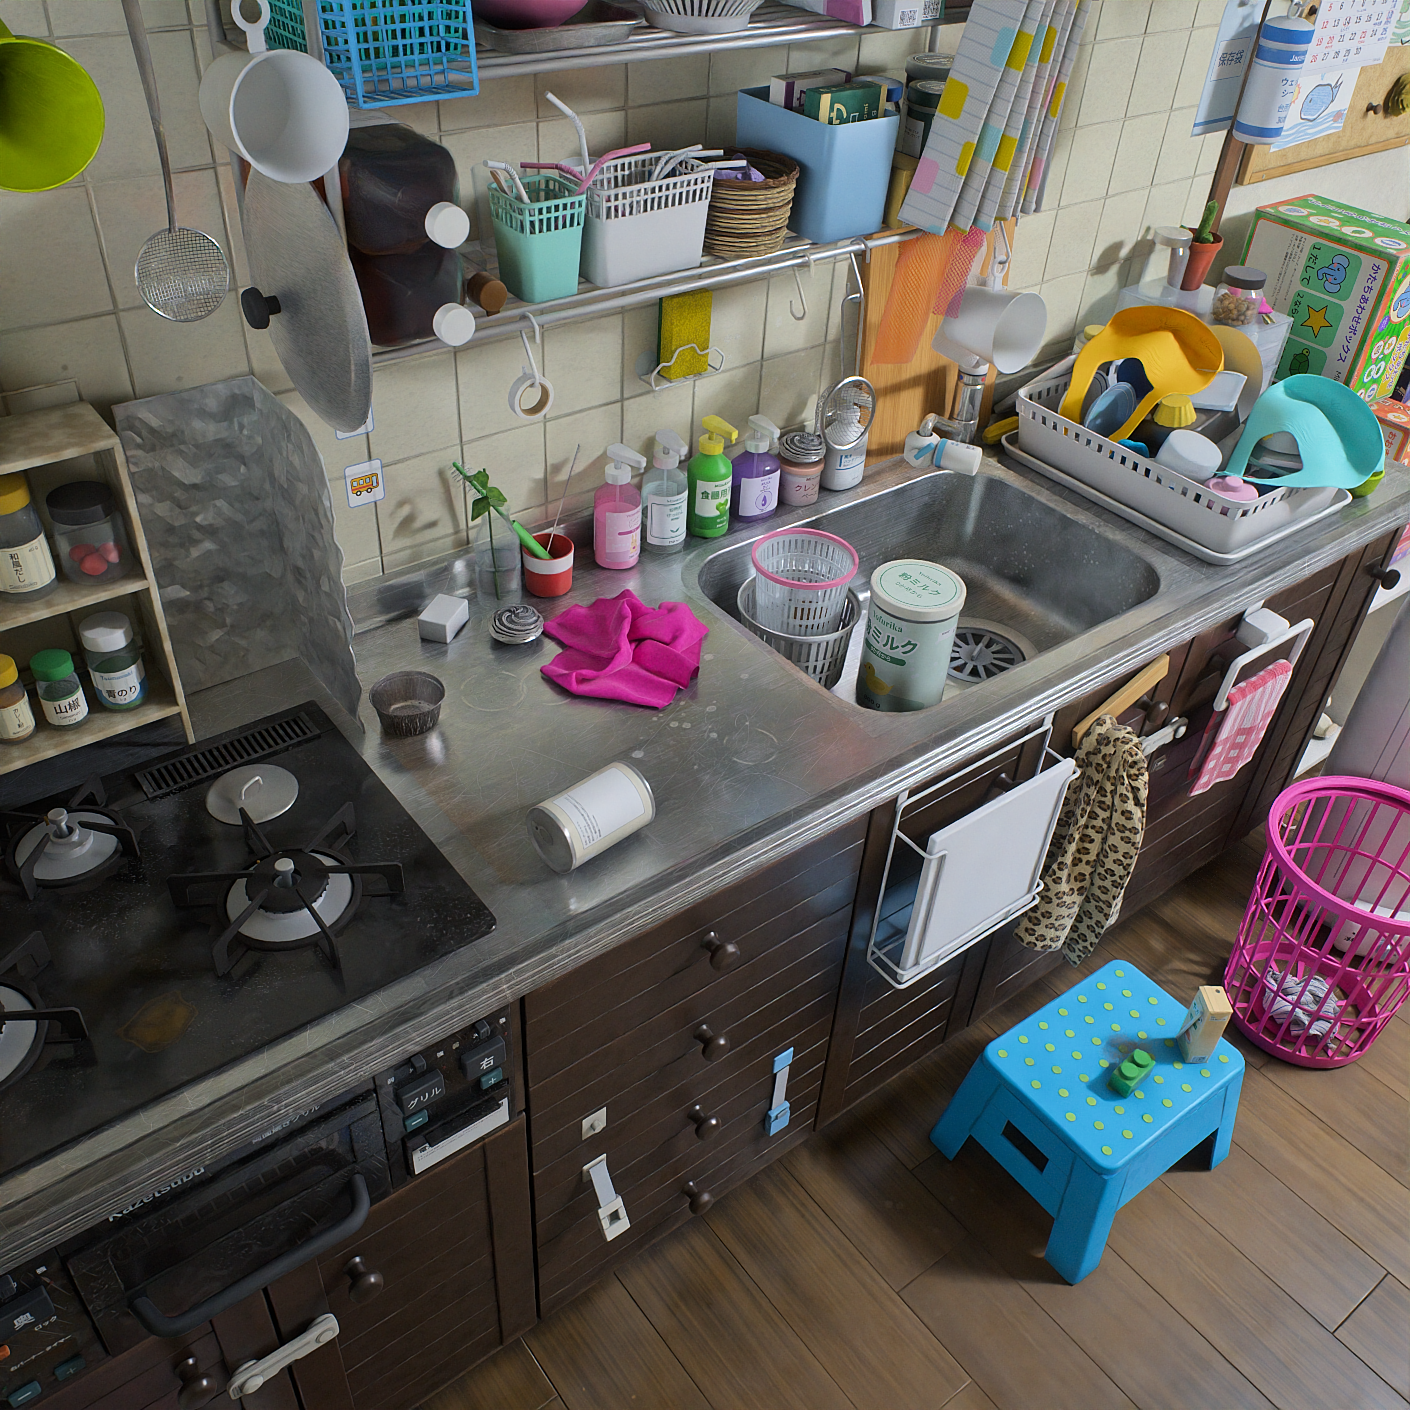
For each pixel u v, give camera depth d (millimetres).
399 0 1082
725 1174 1799
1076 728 1733
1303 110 2318
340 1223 1200
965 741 1516
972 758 1609
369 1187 1266
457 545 1667
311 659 1528
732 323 1759
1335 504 1999
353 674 1426
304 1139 1163
